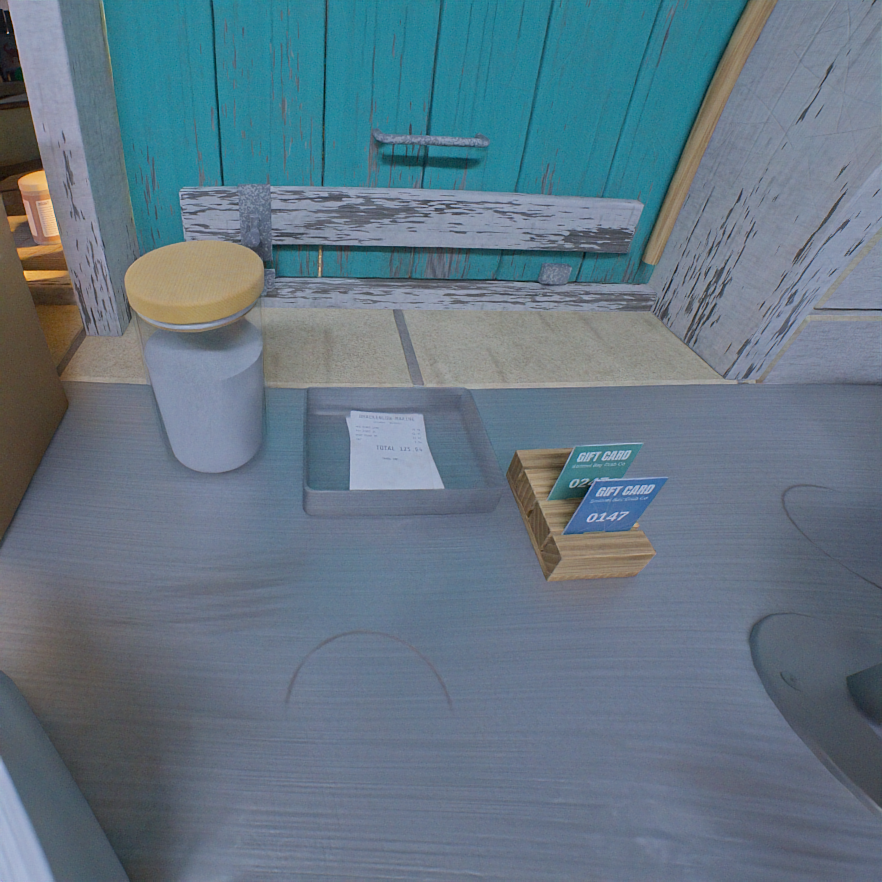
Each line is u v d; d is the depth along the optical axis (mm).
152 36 467
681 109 485
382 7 448
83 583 306
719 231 494
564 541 297
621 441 415
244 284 312
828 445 401
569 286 612
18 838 123
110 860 179
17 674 254
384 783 215
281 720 239
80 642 272
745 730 232
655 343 550
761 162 443
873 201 368
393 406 450
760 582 297
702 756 224
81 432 433
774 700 242
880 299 419
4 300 350
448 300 611
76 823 167
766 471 377
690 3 429
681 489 364
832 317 435
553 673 255
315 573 319
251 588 309
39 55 396
